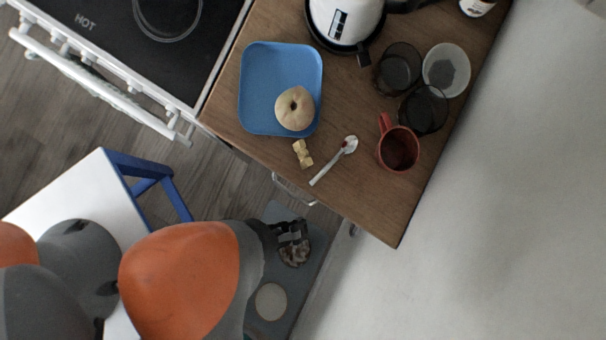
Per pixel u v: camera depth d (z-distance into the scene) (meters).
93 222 1.189
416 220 0.980
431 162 1.023
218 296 0.518
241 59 1.004
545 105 0.649
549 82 0.671
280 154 1.021
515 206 0.598
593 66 0.575
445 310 0.655
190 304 0.498
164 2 1.040
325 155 1.022
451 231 0.766
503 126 0.760
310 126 1.022
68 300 0.499
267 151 1.021
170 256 0.496
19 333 0.447
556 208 0.509
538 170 0.584
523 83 0.764
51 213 1.198
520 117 0.712
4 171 1.918
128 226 1.199
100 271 1.104
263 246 0.682
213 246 0.534
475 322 0.562
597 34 0.603
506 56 0.912
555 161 0.555
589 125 0.522
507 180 0.654
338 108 1.027
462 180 0.826
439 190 0.924
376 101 1.029
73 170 1.204
